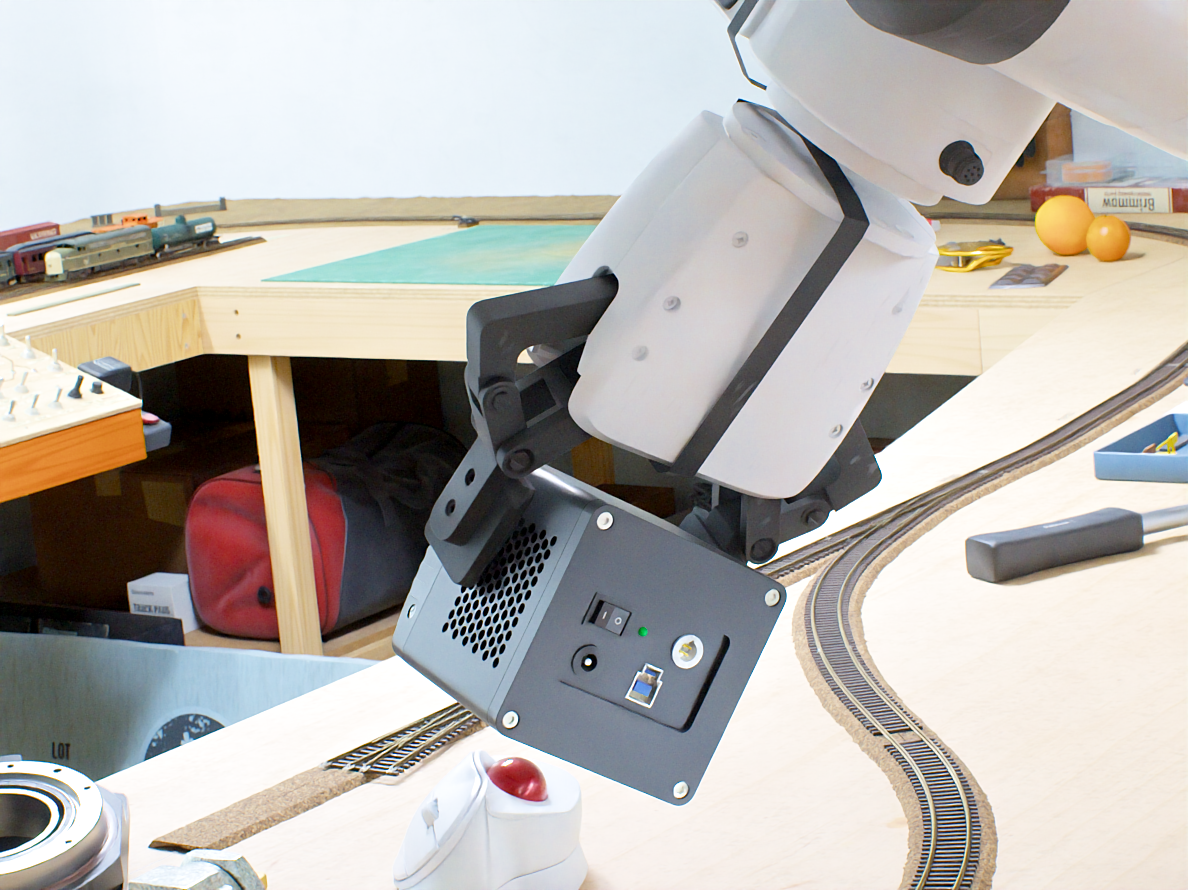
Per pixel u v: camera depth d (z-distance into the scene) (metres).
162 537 4.353
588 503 0.931
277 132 4.848
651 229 0.934
